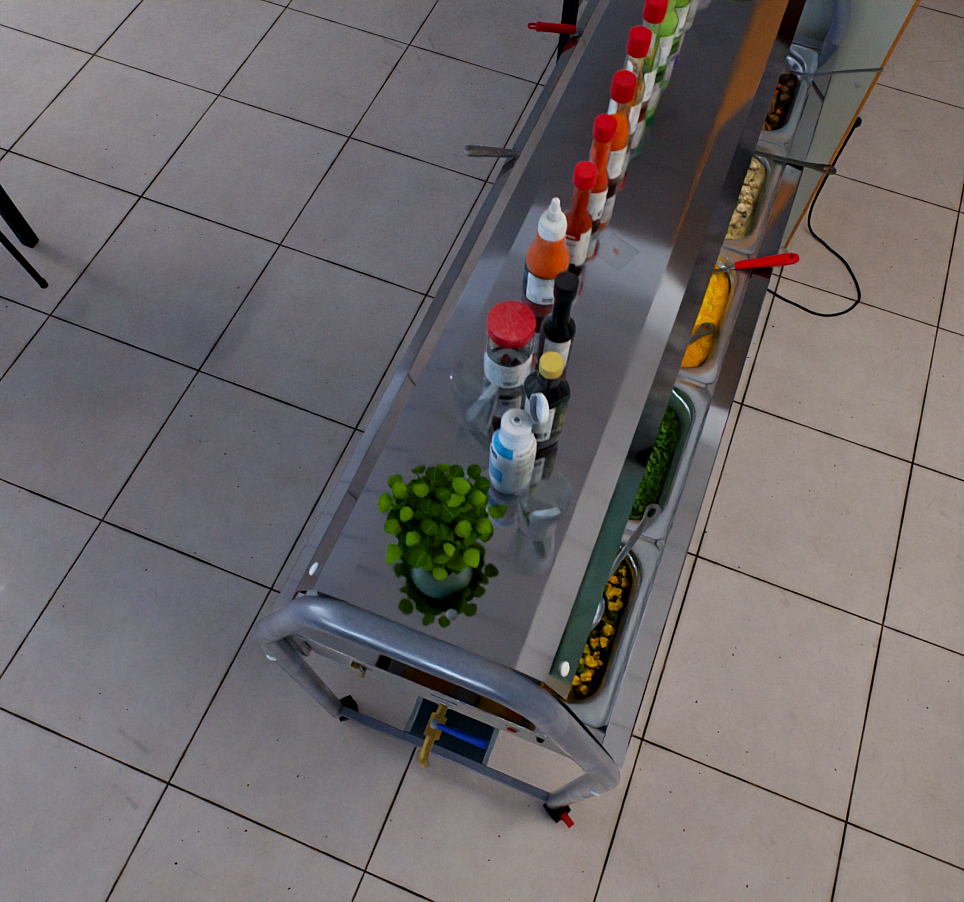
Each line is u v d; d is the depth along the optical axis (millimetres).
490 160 2846
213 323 2520
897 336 2587
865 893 1909
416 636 877
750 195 1741
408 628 886
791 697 2096
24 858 1880
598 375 1045
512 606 912
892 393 2496
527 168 1201
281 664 1378
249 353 2479
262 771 1977
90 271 2587
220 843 1907
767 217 1706
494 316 934
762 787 2001
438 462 985
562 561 938
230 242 2655
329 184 2775
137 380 2425
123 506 2255
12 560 2179
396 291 2595
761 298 1609
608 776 1119
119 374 2432
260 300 2563
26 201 2699
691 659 2128
